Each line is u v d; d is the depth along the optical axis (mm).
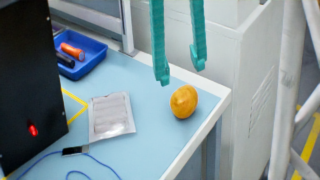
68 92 1091
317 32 138
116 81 1118
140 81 1108
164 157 853
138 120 965
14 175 837
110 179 811
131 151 876
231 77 1132
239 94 1154
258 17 1128
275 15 1311
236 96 1147
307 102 181
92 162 856
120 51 1261
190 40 1191
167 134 914
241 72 1122
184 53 1233
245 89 1196
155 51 766
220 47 1117
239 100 1168
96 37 1367
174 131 921
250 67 1189
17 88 772
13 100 775
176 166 847
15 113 791
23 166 859
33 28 750
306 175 199
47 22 772
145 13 1288
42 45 784
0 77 729
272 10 1263
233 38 1071
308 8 141
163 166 831
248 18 1109
